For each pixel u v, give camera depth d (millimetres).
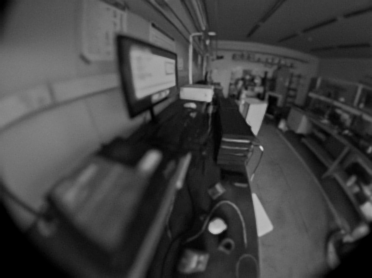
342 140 557
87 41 204
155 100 426
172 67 558
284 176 989
